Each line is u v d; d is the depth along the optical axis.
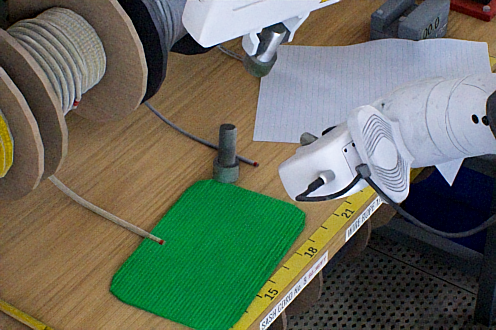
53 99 1.217
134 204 1.358
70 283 1.261
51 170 1.282
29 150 1.220
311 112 1.489
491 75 1.031
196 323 1.210
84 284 1.259
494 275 2.033
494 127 0.981
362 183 1.088
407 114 1.067
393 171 1.062
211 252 1.291
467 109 1.010
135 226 1.320
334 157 1.075
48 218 1.340
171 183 1.386
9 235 1.319
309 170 1.088
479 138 1.013
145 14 1.322
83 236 1.317
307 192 1.057
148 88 1.386
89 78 1.332
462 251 2.069
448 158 1.069
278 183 1.385
